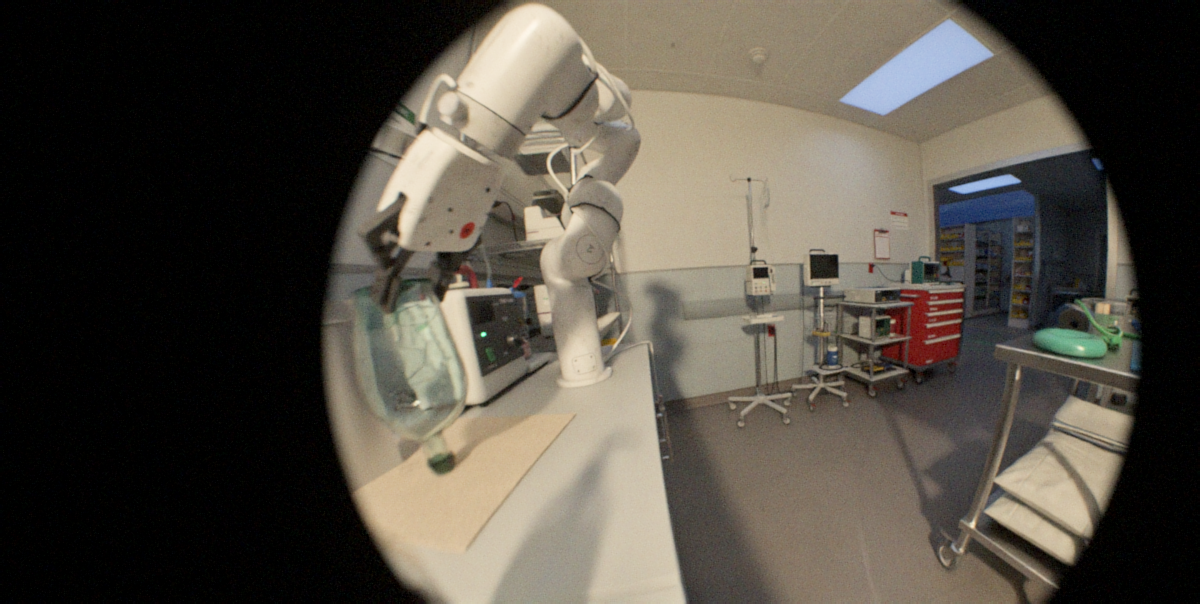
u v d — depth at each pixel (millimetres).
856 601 765
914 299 2477
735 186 2234
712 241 2268
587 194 460
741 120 2129
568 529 194
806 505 1268
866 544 996
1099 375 376
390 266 160
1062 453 619
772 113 2193
